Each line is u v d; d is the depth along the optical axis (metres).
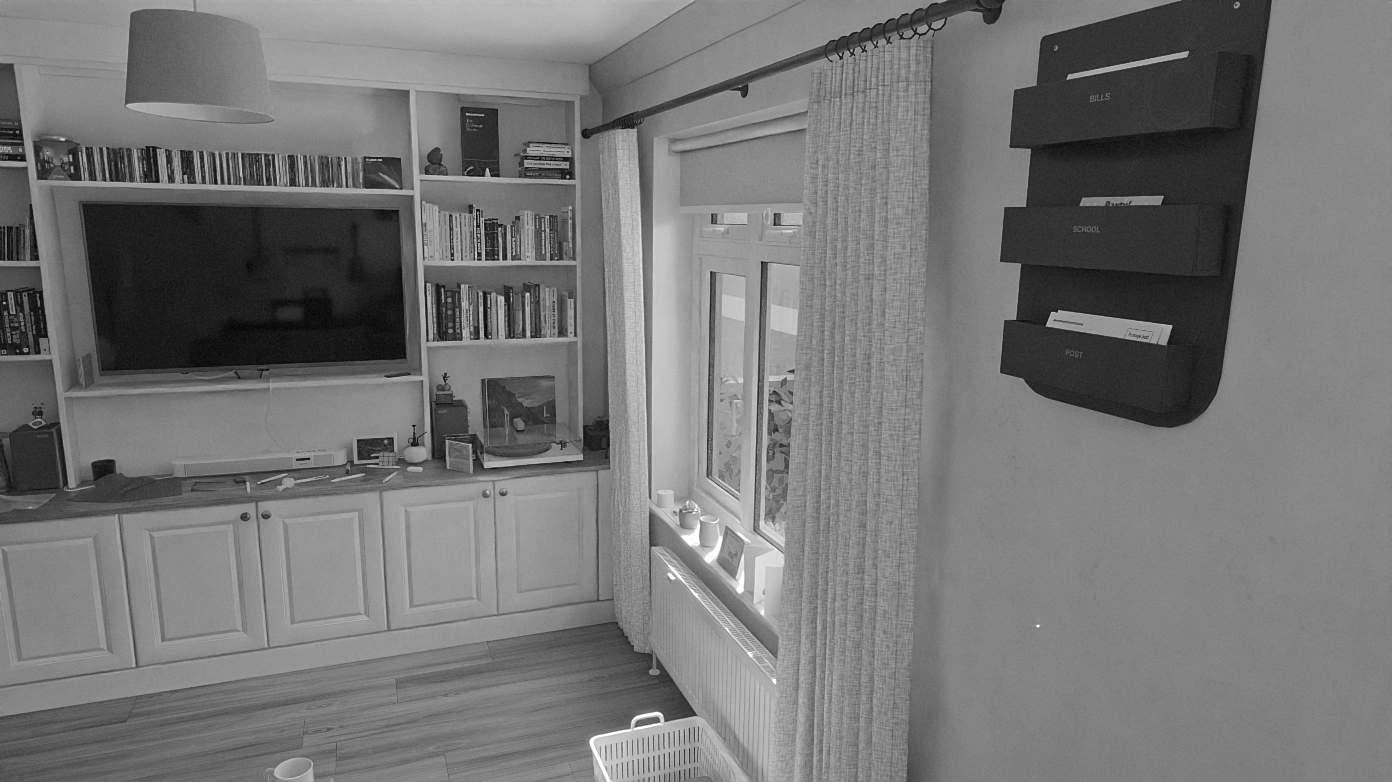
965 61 1.659
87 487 3.356
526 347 4.091
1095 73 1.349
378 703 3.268
